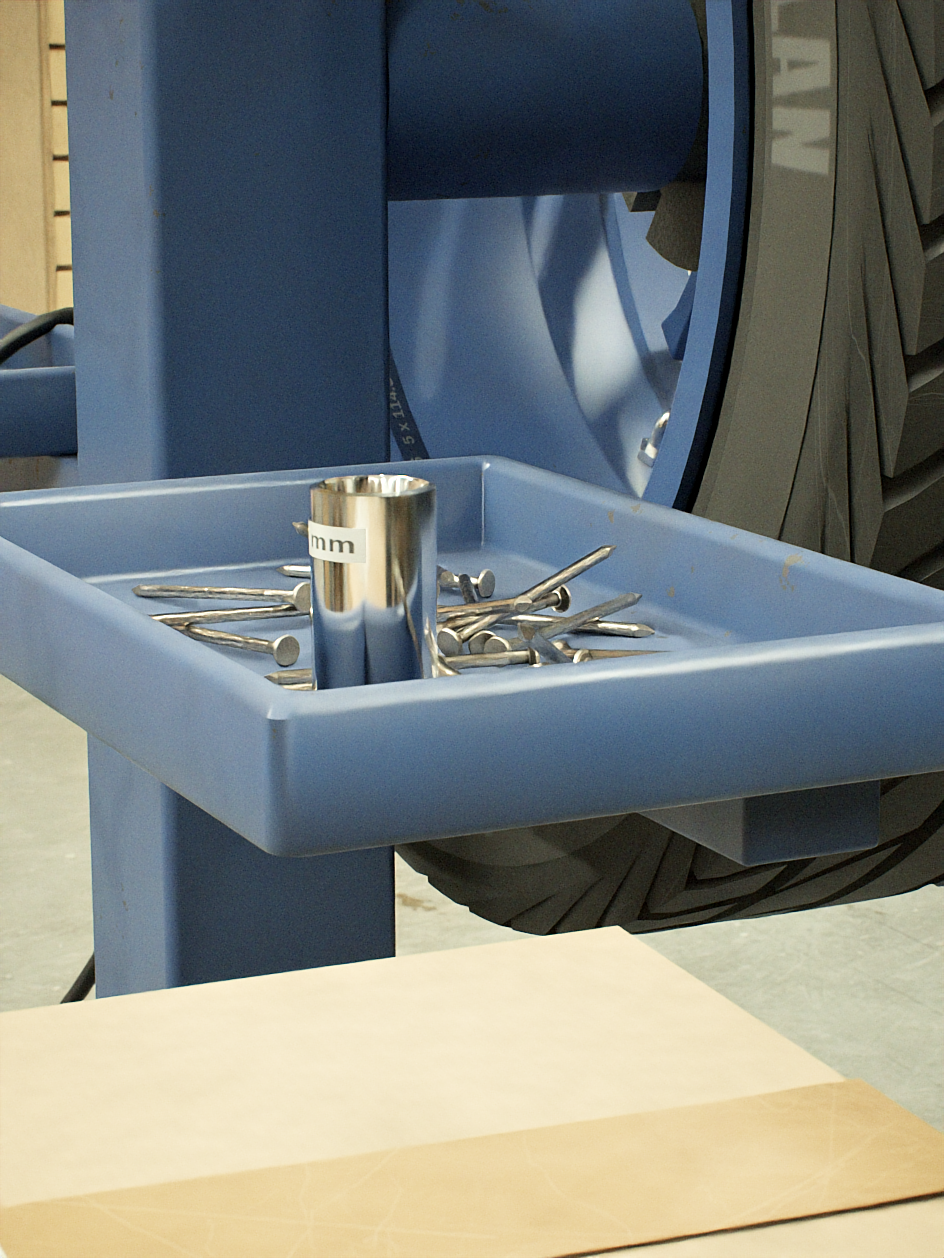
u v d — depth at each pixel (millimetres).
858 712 708
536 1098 508
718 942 2877
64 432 1220
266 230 1044
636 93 1099
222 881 1083
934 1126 2409
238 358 1049
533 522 948
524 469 958
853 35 846
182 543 937
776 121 883
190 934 1081
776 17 877
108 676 741
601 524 907
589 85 1090
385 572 700
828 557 806
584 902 1067
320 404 1065
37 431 1215
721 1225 452
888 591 771
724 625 846
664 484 964
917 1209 461
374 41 1049
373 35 1048
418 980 571
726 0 899
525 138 1088
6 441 1211
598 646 836
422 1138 491
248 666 814
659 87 1102
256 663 817
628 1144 484
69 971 2801
